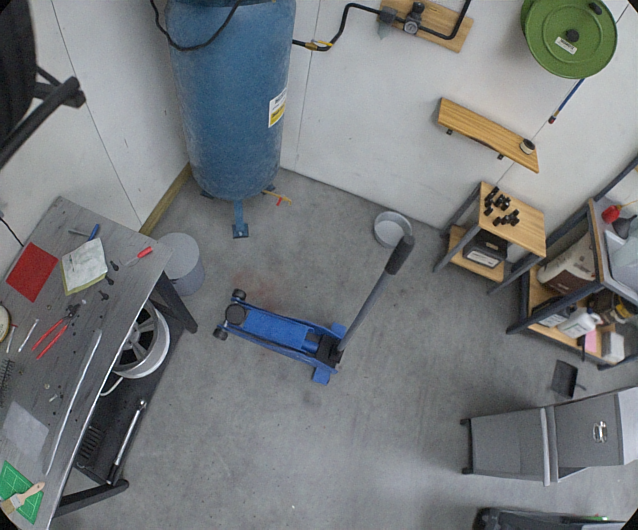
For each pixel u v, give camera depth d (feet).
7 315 2.731
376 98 5.426
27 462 2.185
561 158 4.835
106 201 4.752
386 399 5.837
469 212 6.864
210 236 6.769
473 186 6.240
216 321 6.022
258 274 6.564
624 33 2.666
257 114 4.302
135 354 4.444
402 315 6.630
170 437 4.963
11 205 2.872
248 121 4.327
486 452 4.900
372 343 6.285
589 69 2.962
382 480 5.150
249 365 5.767
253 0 2.945
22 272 3.017
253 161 5.093
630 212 4.878
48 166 3.270
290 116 6.409
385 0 3.862
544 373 6.471
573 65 3.043
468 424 5.785
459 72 4.445
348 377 5.932
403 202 7.391
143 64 4.171
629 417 2.543
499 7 3.344
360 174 7.144
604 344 6.197
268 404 5.513
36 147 2.957
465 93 4.705
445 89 4.792
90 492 3.216
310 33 4.732
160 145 5.660
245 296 6.147
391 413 5.730
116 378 4.655
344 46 4.766
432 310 6.776
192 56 3.330
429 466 5.344
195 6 2.831
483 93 4.568
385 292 6.801
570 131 4.352
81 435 2.481
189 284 5.788
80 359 2.796
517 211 5.539
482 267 6.748
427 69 4.619
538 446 3.737
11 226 2.966
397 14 3.990
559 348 6.813
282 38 3.529
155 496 4.434
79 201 4.109
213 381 5.535
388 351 6.257
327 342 5.838
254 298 6.336
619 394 2.658
